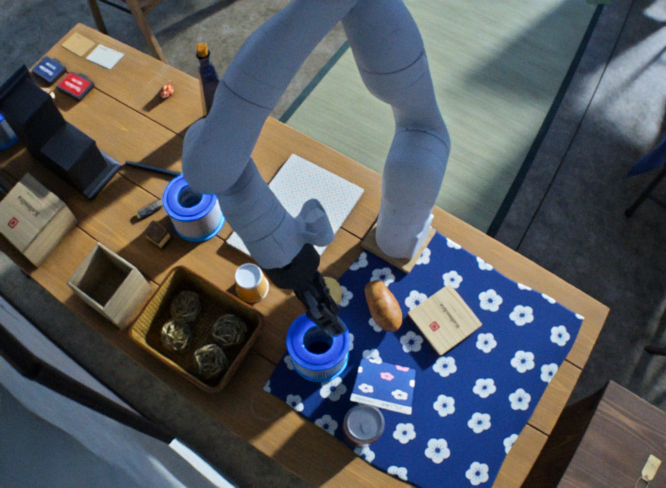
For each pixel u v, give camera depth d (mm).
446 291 1137
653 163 1582
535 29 2436
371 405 956
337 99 2262
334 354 1006
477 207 2063
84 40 1454
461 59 2351
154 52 2258
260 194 739
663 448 950
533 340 1109
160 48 2248
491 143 2176
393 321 1083
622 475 934
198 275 1096
